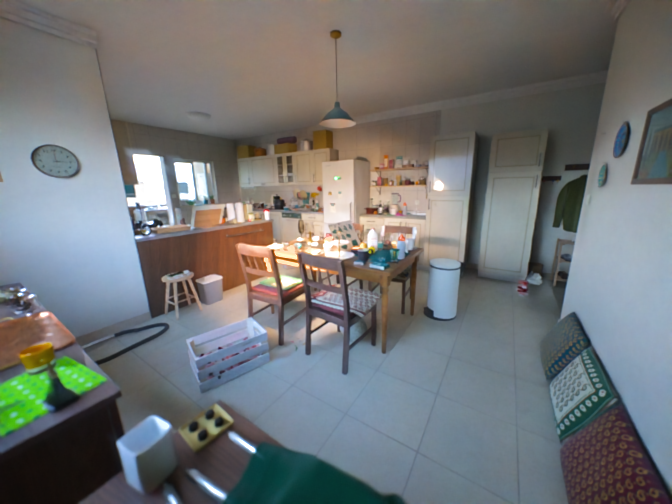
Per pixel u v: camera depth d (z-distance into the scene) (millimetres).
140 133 5138
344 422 1513
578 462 1117
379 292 3379
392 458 1308
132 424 1521
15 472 547
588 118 3221
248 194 7041
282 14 1963
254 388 1782
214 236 3283
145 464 517
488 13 1986
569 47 2496
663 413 923
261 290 2348
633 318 1197
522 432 1435
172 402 1674
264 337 1984
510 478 1211
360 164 4576
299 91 3522
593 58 2722
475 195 4069
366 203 4933
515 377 1849
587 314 1784
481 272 3861
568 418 1353
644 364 1070
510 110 3621
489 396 1684
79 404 636
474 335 2374
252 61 2677
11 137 1878
